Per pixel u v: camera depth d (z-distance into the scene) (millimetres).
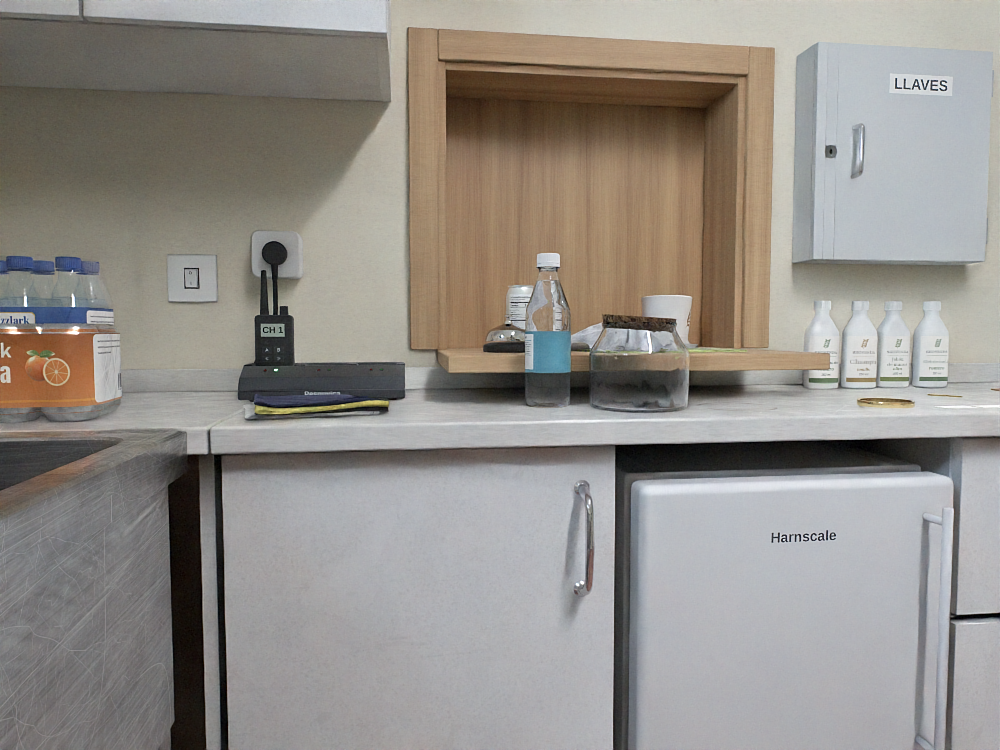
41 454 731
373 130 1294
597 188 1515
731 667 908
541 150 1494
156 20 957
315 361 1304
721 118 1454
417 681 879
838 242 1347
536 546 889
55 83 1195
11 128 1213
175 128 1248
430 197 1301
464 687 887
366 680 870
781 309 1420
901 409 976
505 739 898
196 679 1309
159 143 1246
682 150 1535
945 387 1348
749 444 1180
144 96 1239
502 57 1304
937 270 1461
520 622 892
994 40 1449
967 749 990
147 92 1239
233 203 1269
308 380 1093
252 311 1284
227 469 833
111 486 582
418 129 1291
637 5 1346
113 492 586
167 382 1255
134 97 1237
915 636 941
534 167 1494
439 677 882
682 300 1396
